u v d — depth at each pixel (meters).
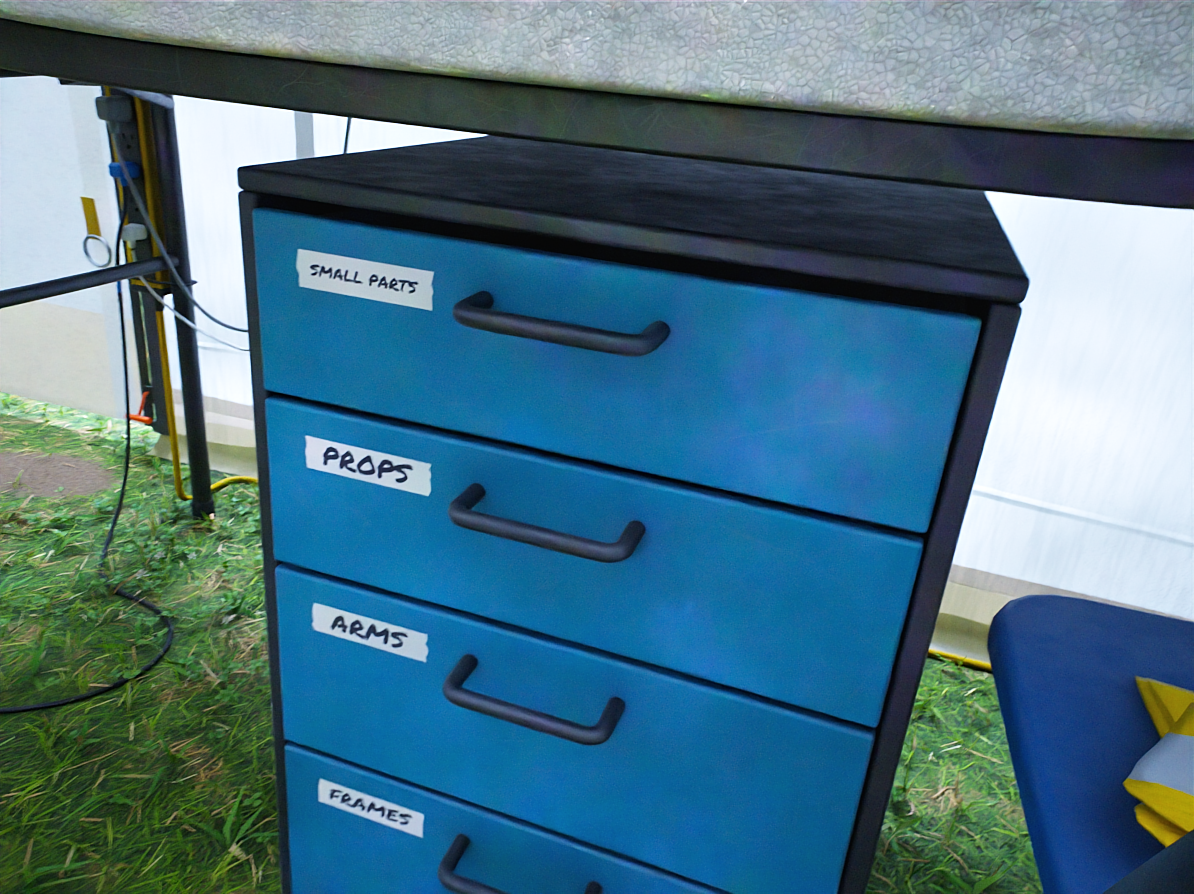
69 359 1.610
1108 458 1.096
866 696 0.501
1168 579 1.123
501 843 0.637
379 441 0.552
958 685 1.159
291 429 0.571
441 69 0.354
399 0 0.348
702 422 0.477
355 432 0.556
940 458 0.443
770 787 0.544
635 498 0.507
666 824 0.581
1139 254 1.013
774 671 0.515
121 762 0.934
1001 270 0.418
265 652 1.087
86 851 0.826
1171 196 0.339
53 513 1.374
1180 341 1.029
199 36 0.383
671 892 0.600
